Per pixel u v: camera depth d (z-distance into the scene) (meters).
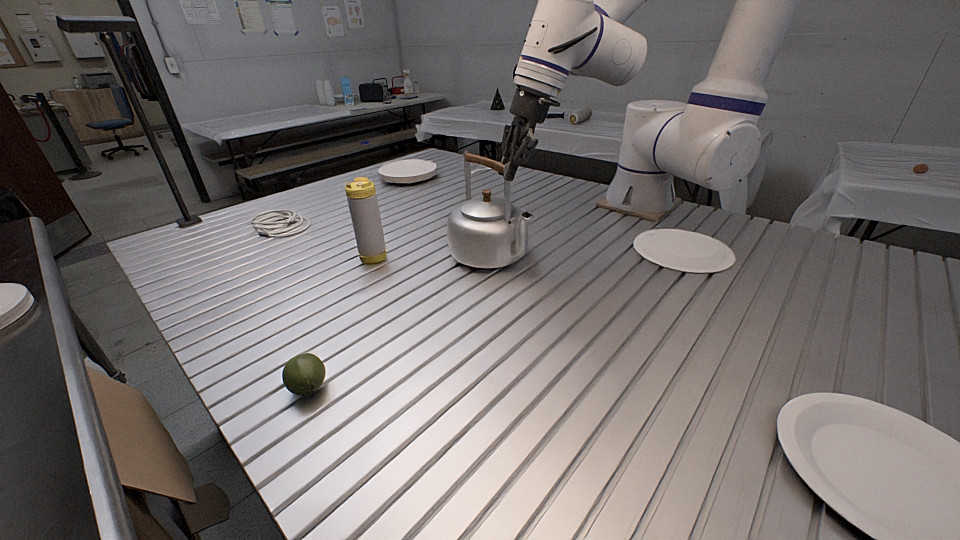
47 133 4.656
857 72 2.326
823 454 0.502
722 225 1.100
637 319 0.751
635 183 1.129
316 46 4.127
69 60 6.195
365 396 0.616
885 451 0.502
